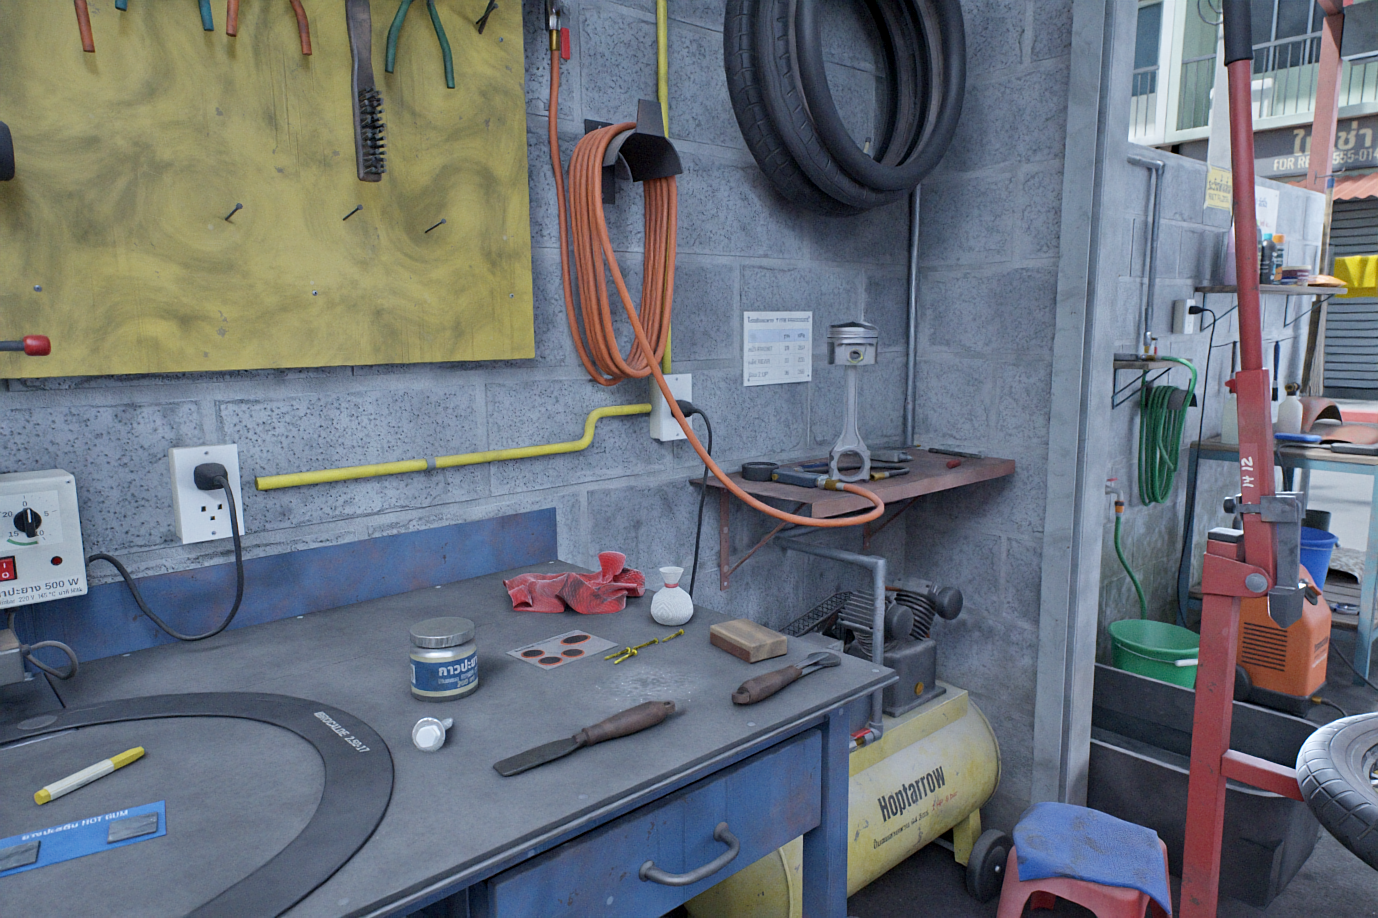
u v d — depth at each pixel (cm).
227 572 124.4
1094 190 188.0
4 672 93.7
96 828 76.4
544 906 81.7
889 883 208.1
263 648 117.9
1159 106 1343.6
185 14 111.7
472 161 138.7
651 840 89.7
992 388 210.7
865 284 210.9
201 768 86.5
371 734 91.9
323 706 98.9
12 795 82.2
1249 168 127.4
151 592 118.5
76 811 79.3
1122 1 183.6
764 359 190.4
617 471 168.1
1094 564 204.5
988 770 200.4
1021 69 197.6
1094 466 199.0
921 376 223.9
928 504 226.9
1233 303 370.0
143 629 118.4
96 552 114.4
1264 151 1269.0
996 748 204.6
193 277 115.2
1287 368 426.1
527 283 147.3
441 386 142.9
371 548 137.6
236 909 65.0
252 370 124.2
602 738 89.9
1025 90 197.2
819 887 111.3
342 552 134.7
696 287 176.2
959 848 205.0
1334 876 210.7
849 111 200.6
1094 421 196.6
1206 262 346.7
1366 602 312.9
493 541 151.5
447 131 135.5
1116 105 187.0
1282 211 396.6
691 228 173.7
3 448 107.2
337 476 131.4
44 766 87.5
